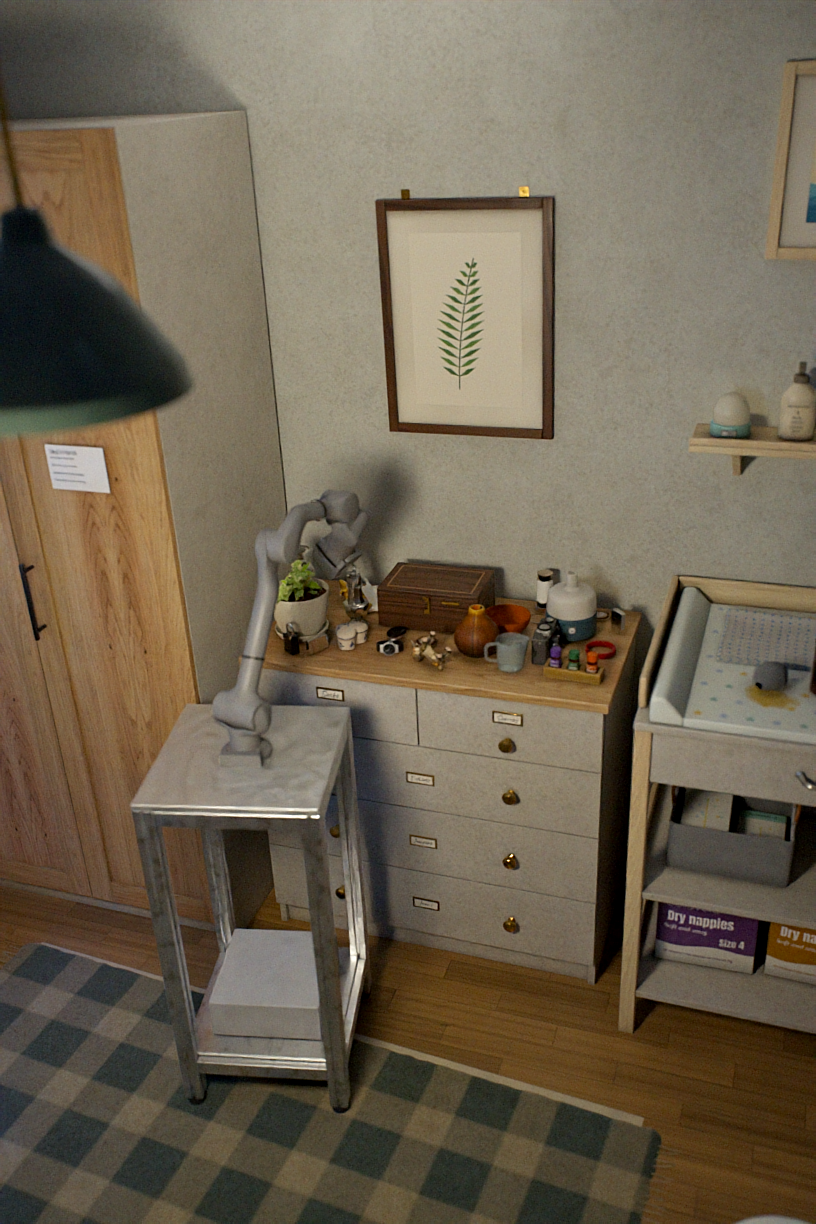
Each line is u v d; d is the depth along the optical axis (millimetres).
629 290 2539
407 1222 2309
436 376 2770
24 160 2230
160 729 2805
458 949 2995
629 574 2846
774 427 2562
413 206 2596
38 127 2290
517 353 2678
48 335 1146
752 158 2340
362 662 2688
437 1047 2720
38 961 3046
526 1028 2759
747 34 2245
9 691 2922
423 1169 2417
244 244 2692
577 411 2704
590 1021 2769
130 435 2437
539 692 2523
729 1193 2337
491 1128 2501
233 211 2625
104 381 1160
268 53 2571
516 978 2910
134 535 2563
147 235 2302
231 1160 2461
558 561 2896
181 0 2582
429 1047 2721
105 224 2234
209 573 2705
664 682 2335
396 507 2982
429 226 2613
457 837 2782
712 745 2304
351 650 2745
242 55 2592
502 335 2670
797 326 2456
